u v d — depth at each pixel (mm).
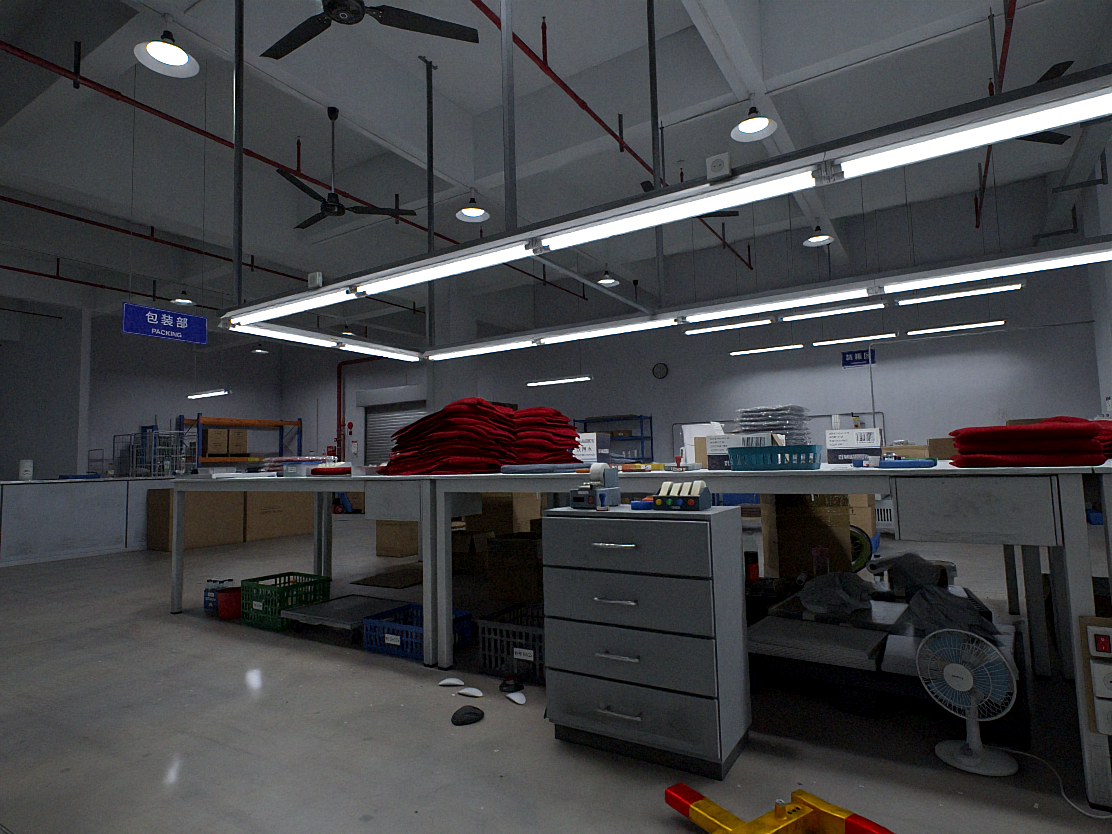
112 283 11526
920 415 9529
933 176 7365
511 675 2619
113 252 9410
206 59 5875
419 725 2265
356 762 1995
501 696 2526
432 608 2933
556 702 2088
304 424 17617
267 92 6417
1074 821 1589
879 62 6188
